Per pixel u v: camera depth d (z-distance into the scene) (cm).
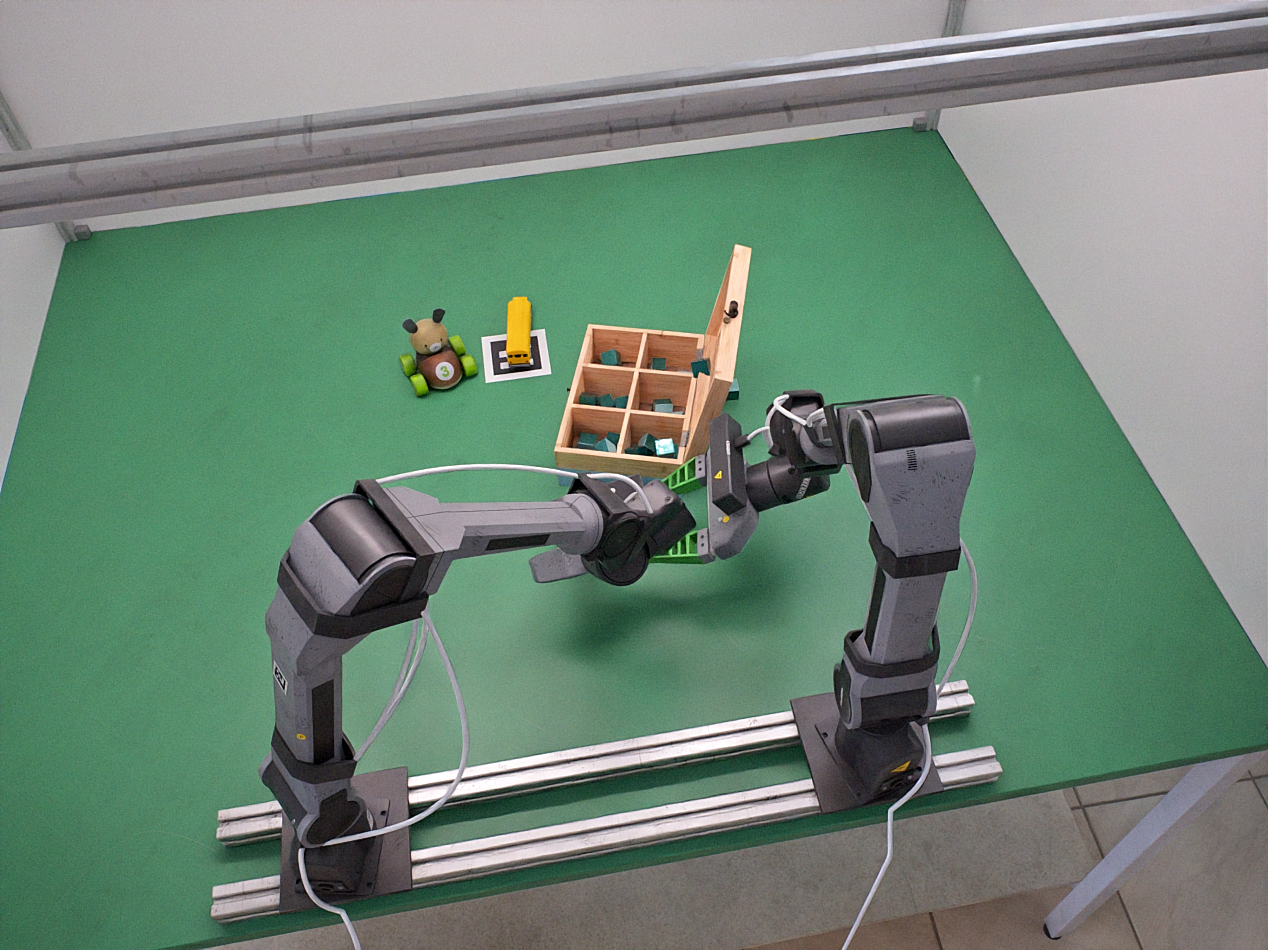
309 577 76.7
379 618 77.3
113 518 134.0
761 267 160.4
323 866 94.5
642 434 136.4
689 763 110.5
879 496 79.7
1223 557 121.1
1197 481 123.8
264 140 37.9
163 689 118.6
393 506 79.5
